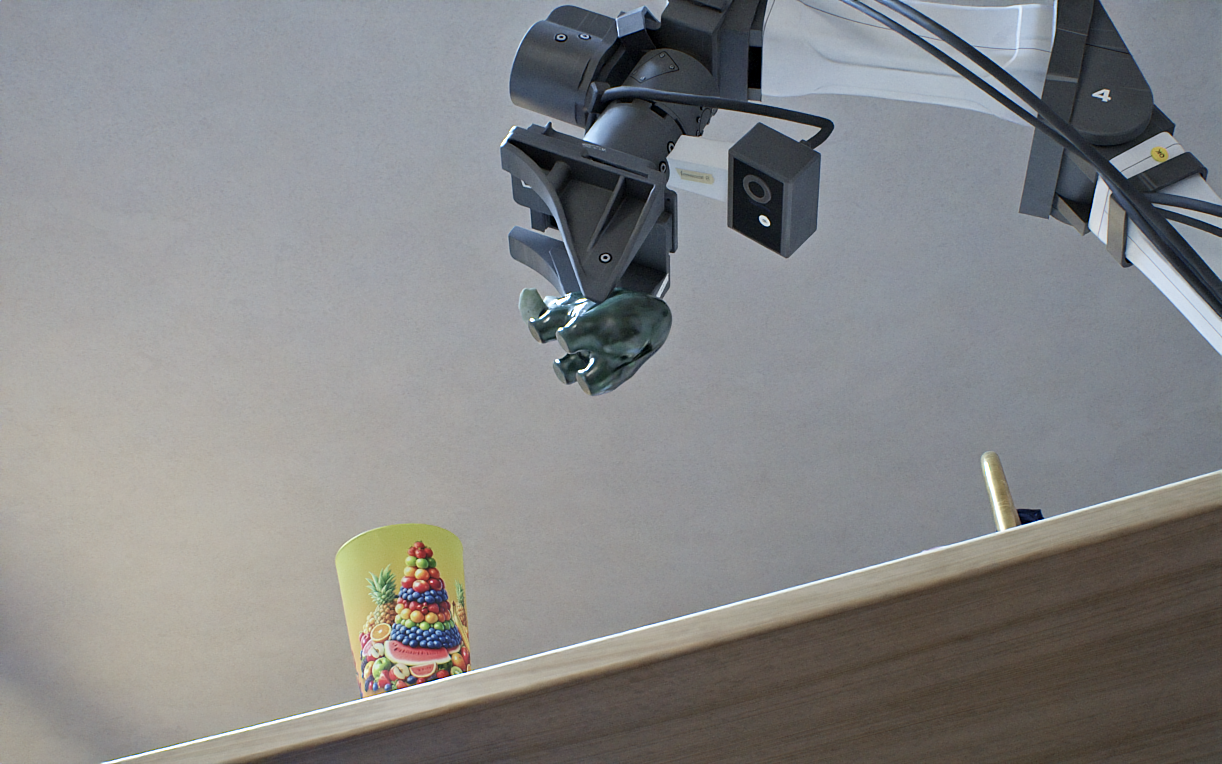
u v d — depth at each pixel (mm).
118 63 3015
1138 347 3971
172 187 3254
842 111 3312
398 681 1250
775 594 936
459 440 3935
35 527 3997
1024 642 974
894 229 3578
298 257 3436
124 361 3603
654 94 1263
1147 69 3315
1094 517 907
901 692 1000
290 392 3742
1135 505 904
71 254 3351
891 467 4211
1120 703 1047
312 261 3450
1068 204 1287
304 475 3966
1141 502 904
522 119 3234
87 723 4690
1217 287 1154
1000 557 912
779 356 3844
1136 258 1249
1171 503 899
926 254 3647
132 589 4230
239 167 3237
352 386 3751
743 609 937
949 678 994
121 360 3600
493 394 3827
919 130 3373
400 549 1291
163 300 3481
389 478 4011
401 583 1280
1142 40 3256
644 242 1251
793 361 3863
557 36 1312
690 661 944
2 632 4310
